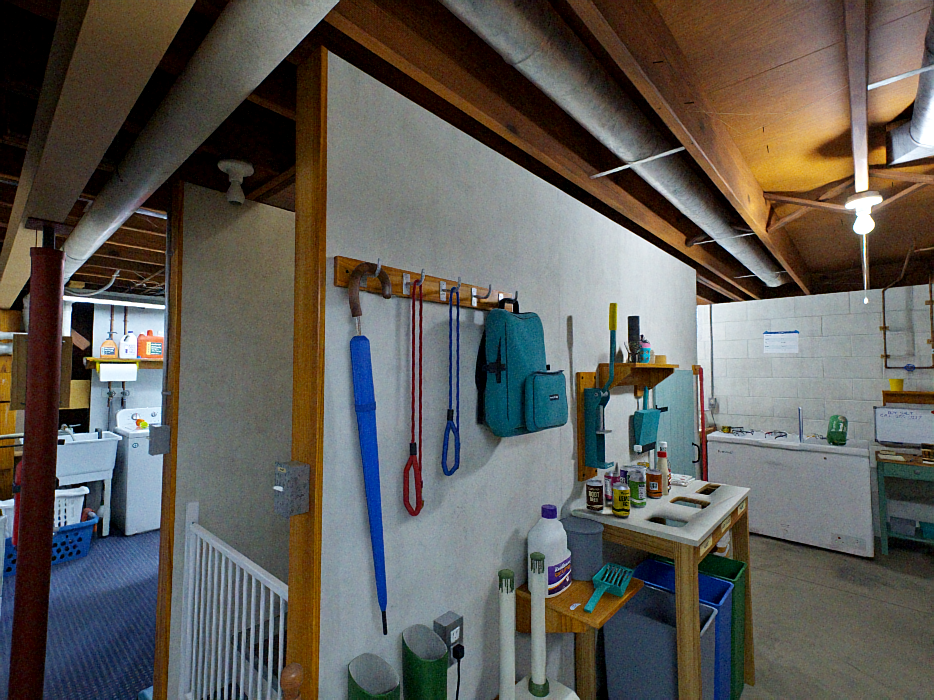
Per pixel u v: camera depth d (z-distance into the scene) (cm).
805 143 192.2
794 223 295.0
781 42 133.7
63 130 102.1
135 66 80.5
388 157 115.5
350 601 103.6
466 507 134.1
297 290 106.0
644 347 213.7
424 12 112.3
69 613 270.6
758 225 228.8
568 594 147.3
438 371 126.8
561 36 111.7
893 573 326.6
